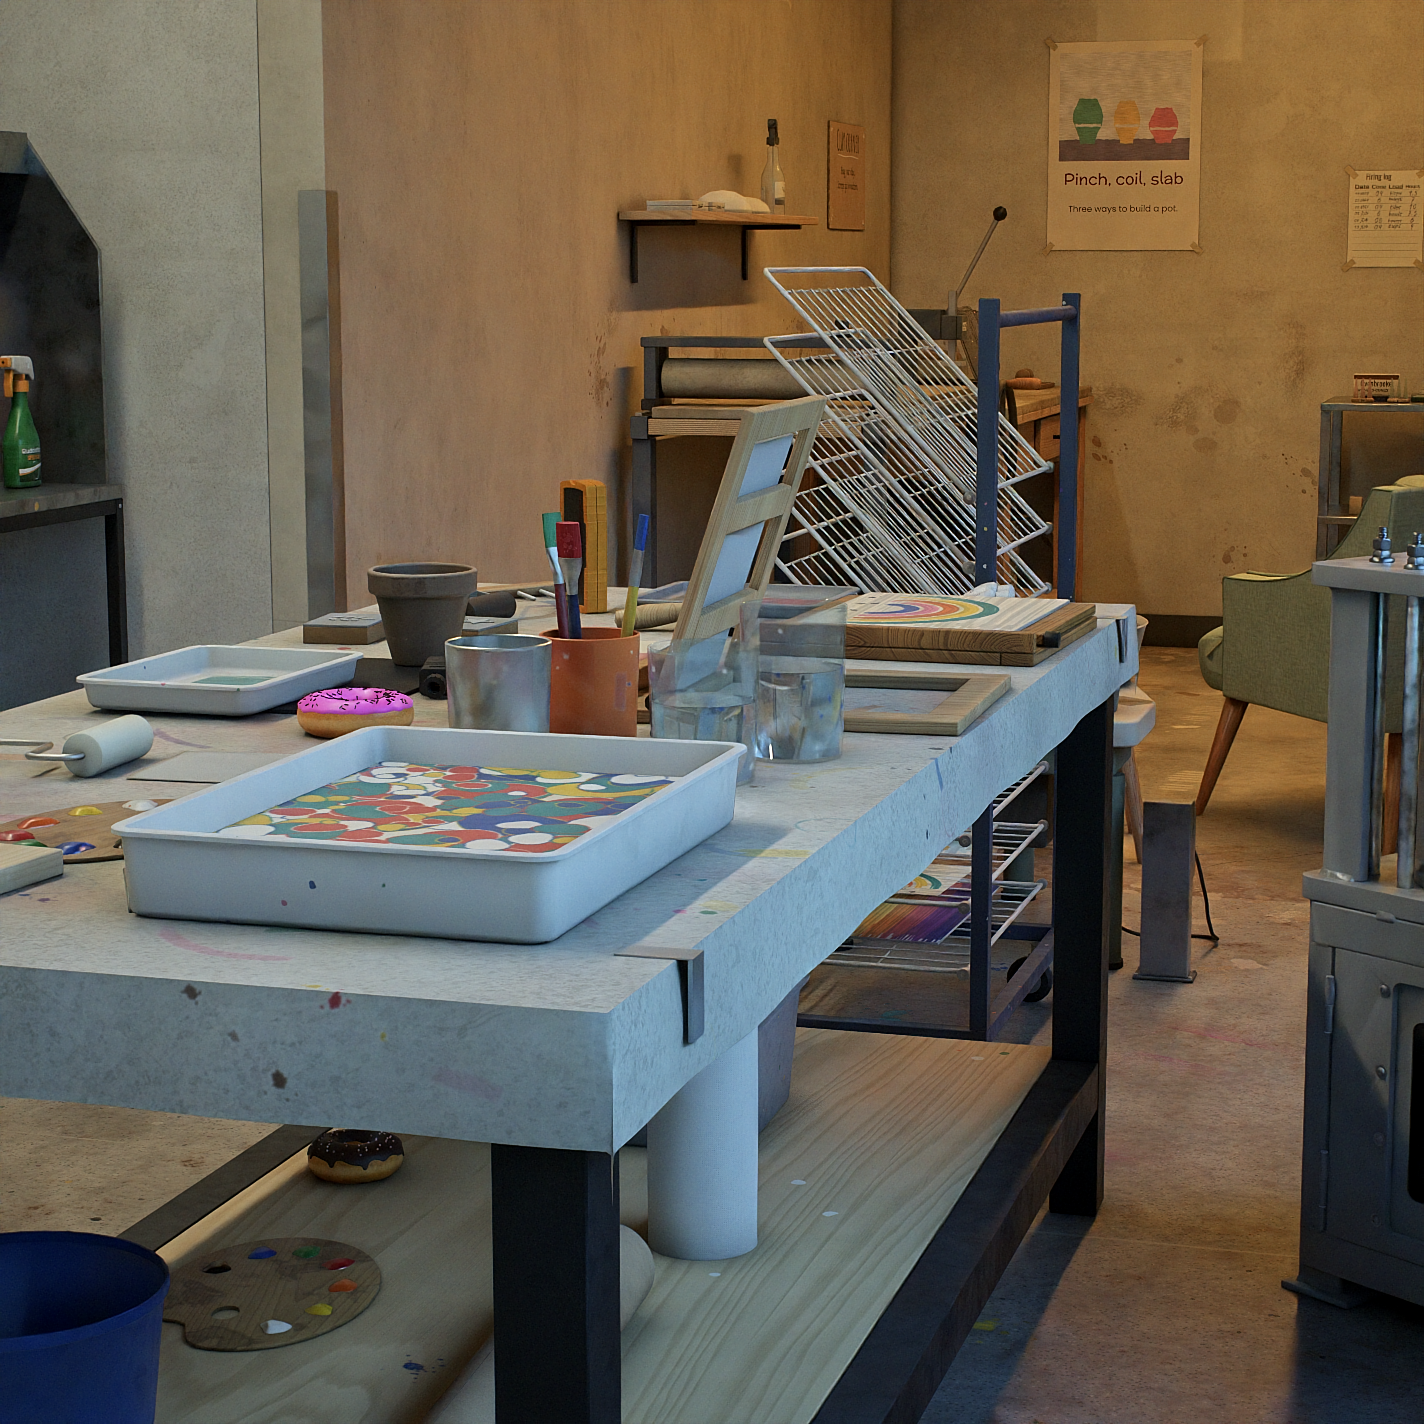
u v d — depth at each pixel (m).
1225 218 8.513
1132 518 8.731
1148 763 6.732
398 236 5.149
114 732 2.356
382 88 5.052
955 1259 2.818
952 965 4.808
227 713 2.616
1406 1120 3.147
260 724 2.598
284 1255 2.821
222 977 1.680
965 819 2.514
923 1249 2.848
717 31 6.972
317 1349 2.587
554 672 2.427
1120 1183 3.671
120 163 4.944
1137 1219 3.533
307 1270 2.779
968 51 8.660
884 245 8.739
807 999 4.589
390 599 2.911
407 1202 2.992
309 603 4.965
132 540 5.049
